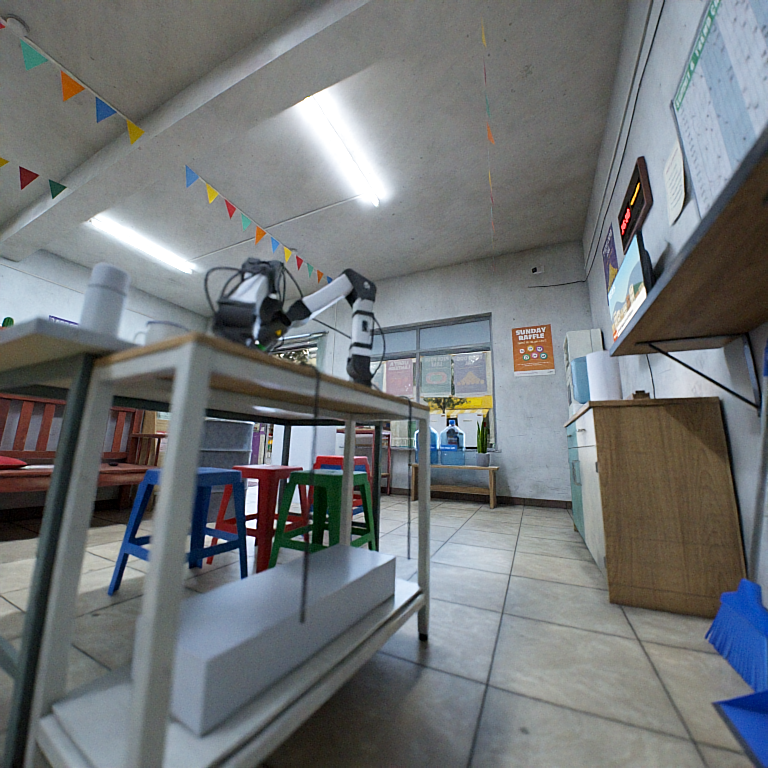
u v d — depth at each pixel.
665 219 1.529
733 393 0.994
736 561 1.065
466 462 3.754
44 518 0.530
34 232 3.321
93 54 1.980
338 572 0.804
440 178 2.934
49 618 0.489
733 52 0.908
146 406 1.244
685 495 1.160
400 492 4.006
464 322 4.224
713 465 1.143
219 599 0.637
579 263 3.656
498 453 3.627
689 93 1.173
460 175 2.893
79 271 4.501
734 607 0.840
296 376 0.573
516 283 3.919
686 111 1.209
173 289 5.217
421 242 3.873
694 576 1.104
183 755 0.404
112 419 2.611
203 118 2.119
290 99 1.994
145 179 2.633
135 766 0.320
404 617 0.837
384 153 2.696
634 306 1.669
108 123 2.448
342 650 0.649
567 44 1.889
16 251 3.668
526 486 3.442
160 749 0.338
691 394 1.407
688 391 1.434
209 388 0.747
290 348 5.641
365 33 1.649
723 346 1.138
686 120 1.216
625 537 1.211
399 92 2.211
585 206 3.197
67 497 0.534
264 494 1.481
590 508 1.542
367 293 1.074
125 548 1.164
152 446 2.686
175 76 2.122
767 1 0.756
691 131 1.191
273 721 0.485
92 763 0.386
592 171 2.785
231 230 3.733
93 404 0.556
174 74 2.109
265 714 0.480
